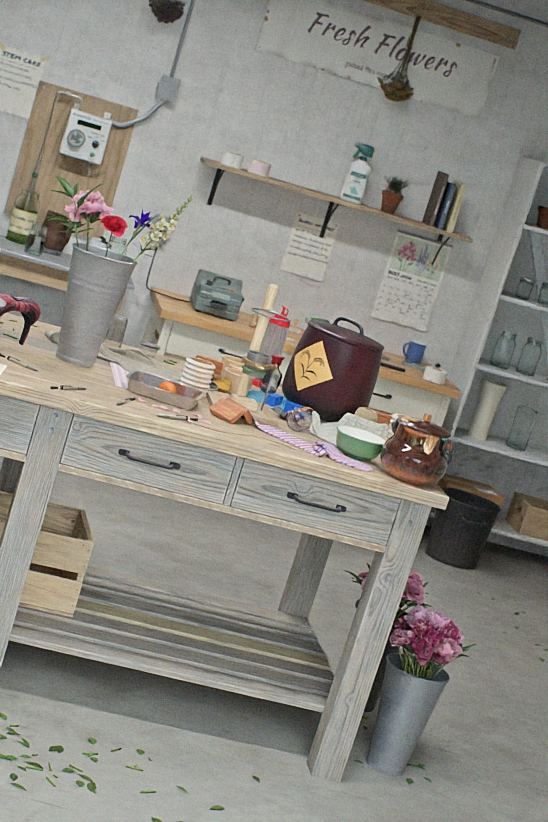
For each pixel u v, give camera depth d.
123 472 4.517
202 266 7.820
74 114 7.462
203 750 4.755
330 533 4.644
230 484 4.569
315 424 4.903
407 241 7.923
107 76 7.551
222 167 7.521
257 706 5.214
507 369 7.943
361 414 5.089
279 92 7.678
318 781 4.787
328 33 7.632
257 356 4.859
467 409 8.175
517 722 5.809
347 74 7.689
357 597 6.704
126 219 7.717
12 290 7.720
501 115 7.851
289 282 7.897
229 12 7.560
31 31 7.457
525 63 7.808
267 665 5.057
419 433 4.603
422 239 7.931
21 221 7.517
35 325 5.244
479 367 7.796
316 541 5.573
